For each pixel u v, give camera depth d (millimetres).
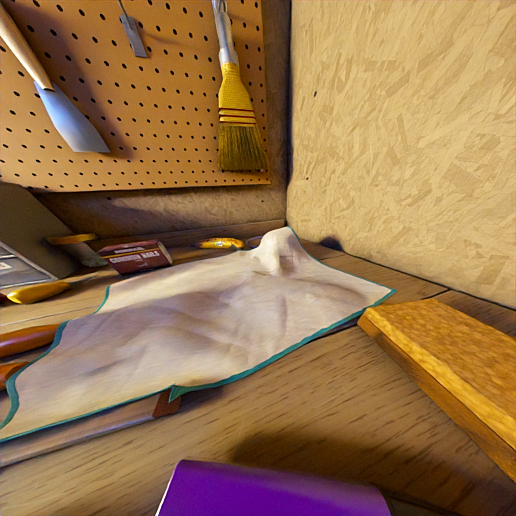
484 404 65
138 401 86
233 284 223
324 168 314
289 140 385
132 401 86
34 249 264
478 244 162
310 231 433
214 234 469
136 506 62
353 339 127
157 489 66
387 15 167
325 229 373
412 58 161
